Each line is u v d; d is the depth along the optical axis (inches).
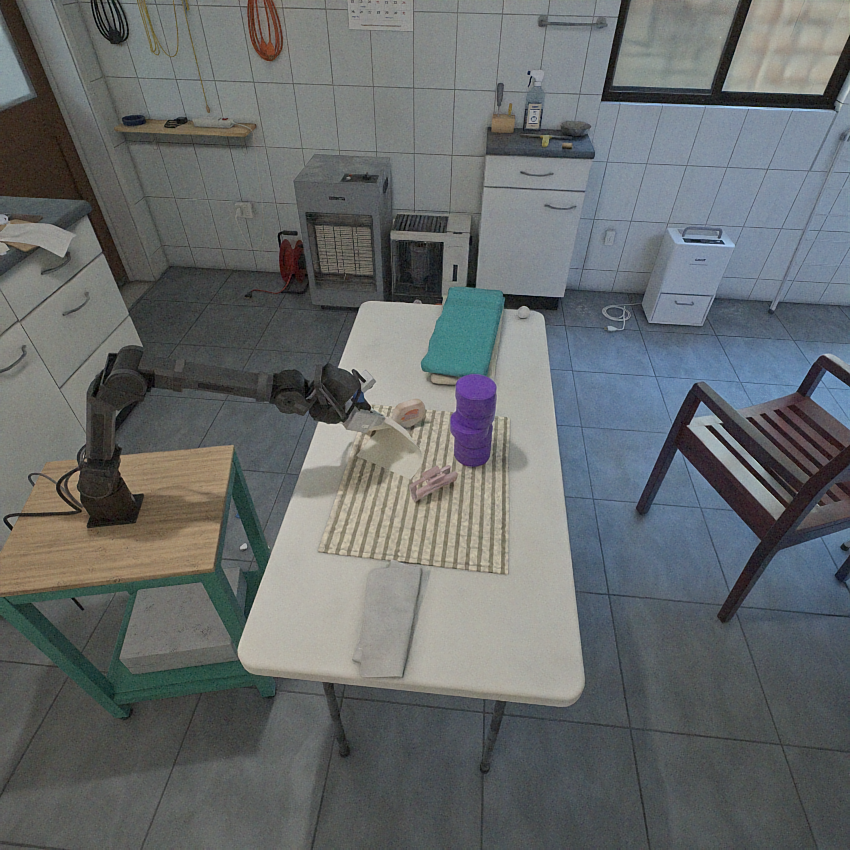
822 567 75.09
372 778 56.03
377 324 65.80
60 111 105.93
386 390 56.66
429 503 45.60
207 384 38.35
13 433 68.34
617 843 52.35
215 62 104.88
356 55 101.86
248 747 57.97
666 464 73.61
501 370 59.42
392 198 119.64
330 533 43.26
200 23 100.75
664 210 115.82
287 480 85.40
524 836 52.65
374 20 97.73
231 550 75.88
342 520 44.20
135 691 56.90
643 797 55.11
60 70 101.33
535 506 45.72
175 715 60.19
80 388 79.67
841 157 105.75
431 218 114.94
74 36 100.03
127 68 107.05
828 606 70.81
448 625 37.93
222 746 58.01
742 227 116.68
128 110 112.38
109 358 38.52
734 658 65.64
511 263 113.96
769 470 64.78
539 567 41.42
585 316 121.84
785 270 122.27
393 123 109.26
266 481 85.20
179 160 118.41
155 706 60.85
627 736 59.22
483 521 44.31
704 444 66.14
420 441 50.98
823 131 103.04
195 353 109.75
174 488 48.61
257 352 110.25
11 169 96.48
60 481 43.15
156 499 47.68
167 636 56.72
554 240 109.67
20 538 44.54
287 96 107.74
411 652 36.51
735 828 53.33
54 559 43.14
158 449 89.98
